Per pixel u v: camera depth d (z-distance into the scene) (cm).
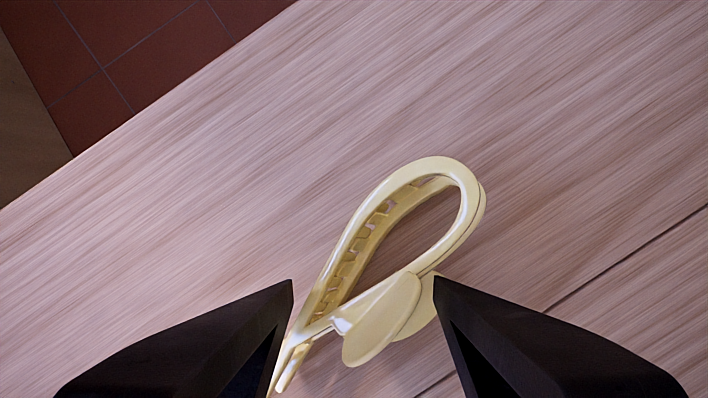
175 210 15.7
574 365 7.3
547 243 15.6
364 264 15.1
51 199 15.7
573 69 15.3
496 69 15.3
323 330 13.6
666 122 15.4
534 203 15.5
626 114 15.4
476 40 15.3
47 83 100.3
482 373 11.0
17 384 16.0
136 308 15.8
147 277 15.8
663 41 15.2
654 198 15.5
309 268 15.7
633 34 15.2
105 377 7.2
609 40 15.3
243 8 99.1
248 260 15.7
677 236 15.5
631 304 15.7
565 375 7.0
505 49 15.3
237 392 10.7
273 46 15.4
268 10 99.1
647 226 15.5
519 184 15.5
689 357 15.7
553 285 15.7
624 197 15.5
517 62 15.3
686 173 15.4
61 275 15.8
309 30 15.3
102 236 15.7
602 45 15.3
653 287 15.6
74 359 15.9
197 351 8.3
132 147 15.6
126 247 15.7
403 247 15.7
